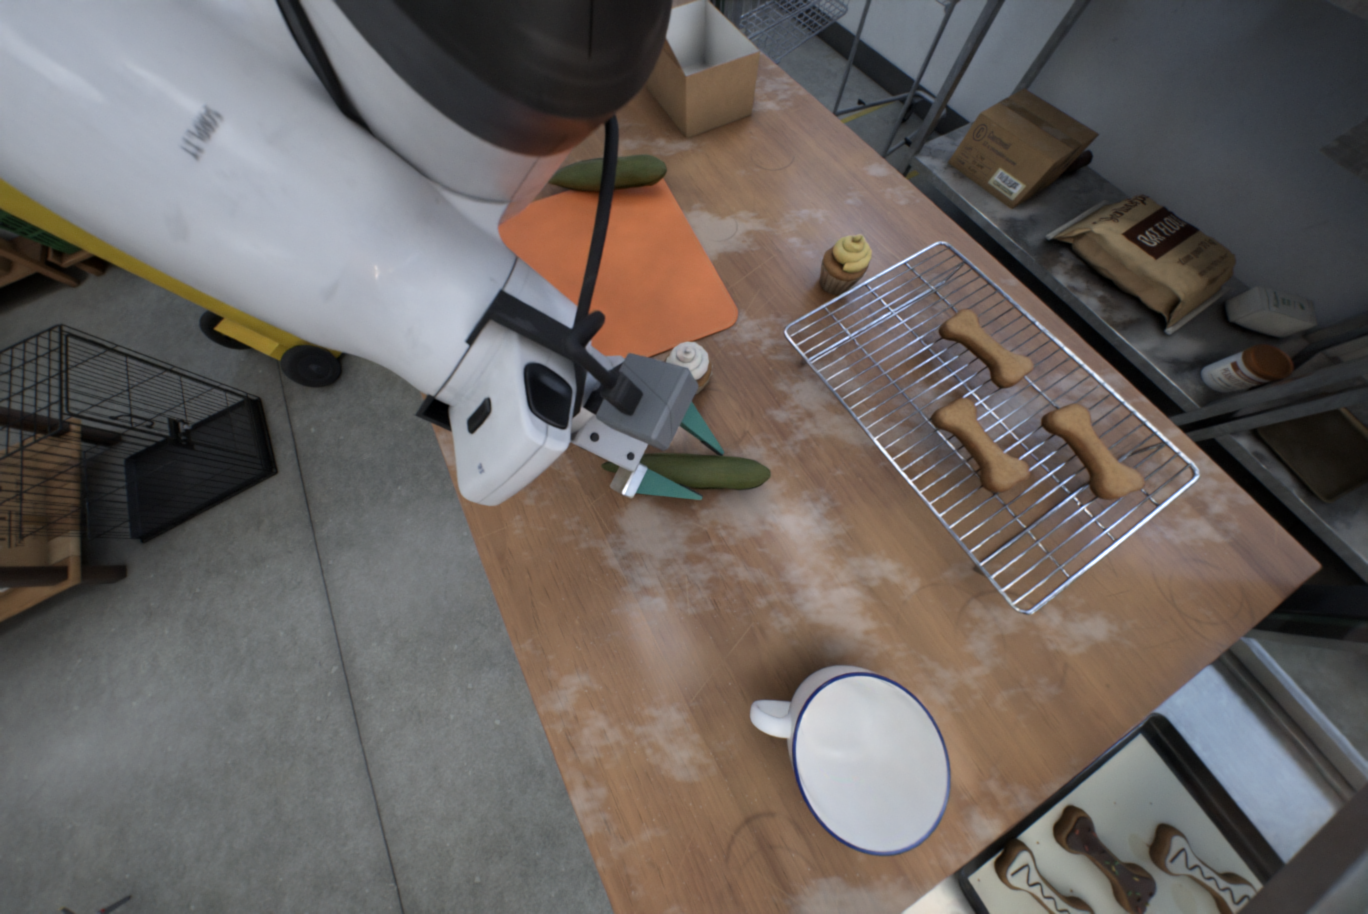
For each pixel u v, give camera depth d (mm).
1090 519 314
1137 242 1085
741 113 490
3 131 72
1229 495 315
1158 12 1082
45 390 1488
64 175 78
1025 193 1243
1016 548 309
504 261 141
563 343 98
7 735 1079
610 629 301
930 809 210
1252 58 985
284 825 989
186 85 80
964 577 303
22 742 1072
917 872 245
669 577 312
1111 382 354
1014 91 1412
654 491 268
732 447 347
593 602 308
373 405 1403
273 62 95
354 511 1271
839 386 332
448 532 1236
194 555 1241
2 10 65
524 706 1064
